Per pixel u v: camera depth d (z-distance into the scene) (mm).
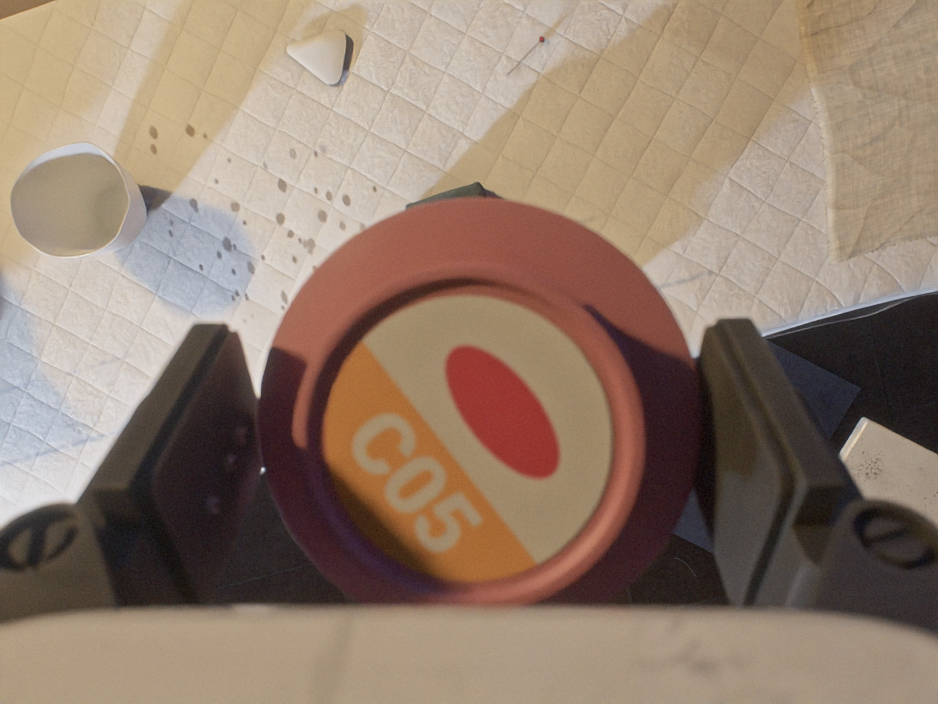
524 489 106
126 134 505
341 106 493
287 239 509
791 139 481
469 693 51
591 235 117
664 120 484
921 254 487
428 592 108
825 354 1381
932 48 465
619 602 1482
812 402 1384
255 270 515
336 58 485
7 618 73
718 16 472
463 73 488
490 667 53
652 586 1473
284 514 124
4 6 517
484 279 104
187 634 55
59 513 86
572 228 117
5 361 537
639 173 492
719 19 472
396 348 107
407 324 106
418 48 487
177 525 94
